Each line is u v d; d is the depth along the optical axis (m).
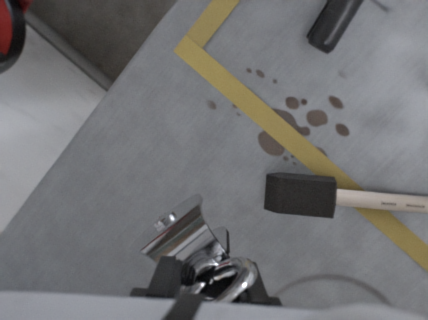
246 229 0.329
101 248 0.348
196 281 0.146
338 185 0.312
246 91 0.304
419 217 0.311
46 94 0.897
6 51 0.640
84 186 0.338
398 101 0.295
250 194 0.323
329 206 0.301
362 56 0.291
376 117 0.299
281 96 0.304
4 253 0.360
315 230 0.323
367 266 0.324
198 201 0.173
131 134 0.323
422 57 0.287
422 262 0.317
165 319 0.063
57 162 0.336
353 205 0.302
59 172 0.337
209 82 0.306
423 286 0.323
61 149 0.767
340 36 0.277
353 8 0.269
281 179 0.301
